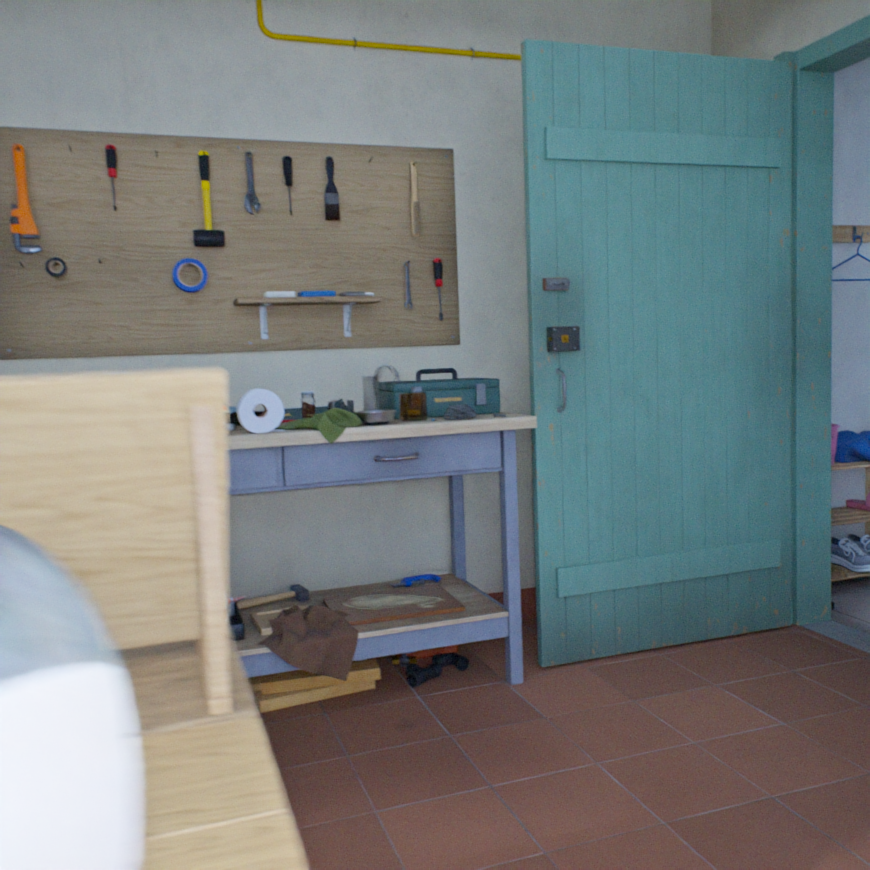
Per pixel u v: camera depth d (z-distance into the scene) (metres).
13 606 0.241
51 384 0.624
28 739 0.224
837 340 3.800
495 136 3.200
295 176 2.952
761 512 3.093
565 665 2.886
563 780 2.120
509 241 3.249
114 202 2.723
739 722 2.409
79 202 2.735
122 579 0.757
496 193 3.218
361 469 2.512
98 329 2.780
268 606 2.871
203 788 0.561
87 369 2.793
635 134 2.795
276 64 2.920
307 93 2.961
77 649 0.246
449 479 3.172
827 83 3.071
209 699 0.680
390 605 2.775
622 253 2.829
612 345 2.842
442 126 3.129
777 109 2.988
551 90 2.703
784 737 2.309
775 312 3.049
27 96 2.681
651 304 2.880
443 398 2.750
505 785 2.106
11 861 0.212
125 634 0.799
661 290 2.889
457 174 3.162
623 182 2.811
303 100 2.958
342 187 3.008
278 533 3.038
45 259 2.715
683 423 2.956
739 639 3.080
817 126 3.070
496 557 3.328
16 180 2.641
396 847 1.860
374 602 2.814
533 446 2.794
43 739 0.226
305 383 3.031
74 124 2.729
